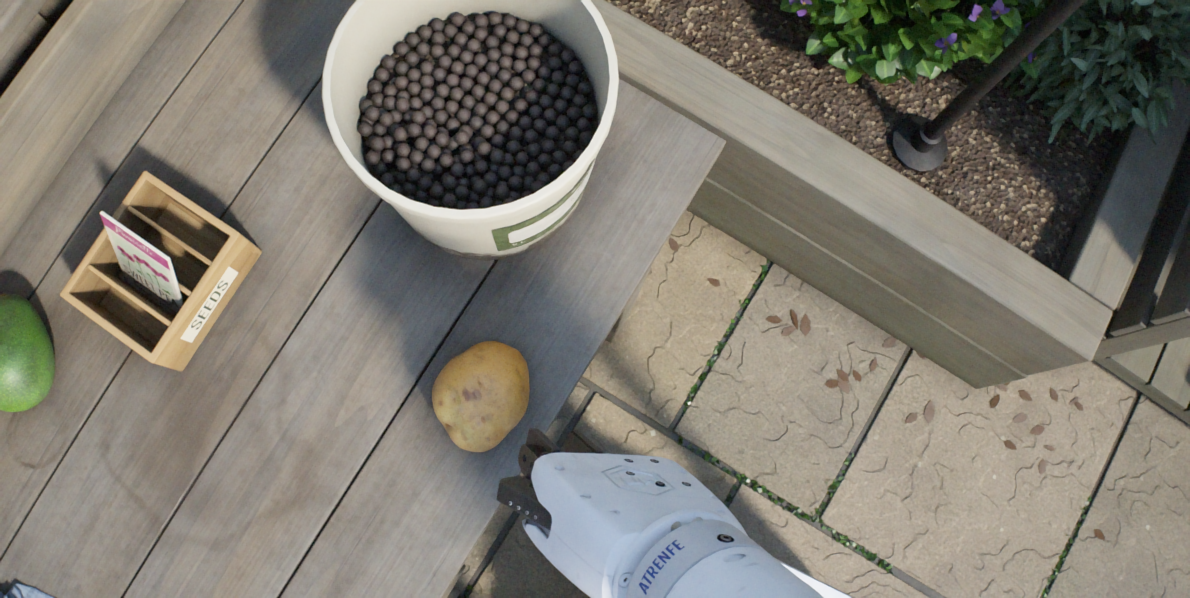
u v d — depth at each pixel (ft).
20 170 2.438
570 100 2.306
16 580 2.385
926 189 4.381
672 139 2.649
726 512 1.651
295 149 2.632
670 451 5.266
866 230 4.305
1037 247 4.348
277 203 2.601
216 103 2.658
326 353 2.520
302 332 2.531
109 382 2.502
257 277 2.559
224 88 2.667
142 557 2.406
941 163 4.384
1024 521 5.201
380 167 2.228
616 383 5.338
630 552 1.482
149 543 2.414
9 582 2.384
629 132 2.651
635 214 2.605
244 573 2.403
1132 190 4.228
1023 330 4.228
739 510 5.206
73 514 2.424
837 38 4.192
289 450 2.469
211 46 2.694
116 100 2.659
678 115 2.663
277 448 2.469
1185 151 4.873
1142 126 3.904
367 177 1.985
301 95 2.664
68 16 2.324
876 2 3.937
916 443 5.286
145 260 2.297
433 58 2.325
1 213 2.456
